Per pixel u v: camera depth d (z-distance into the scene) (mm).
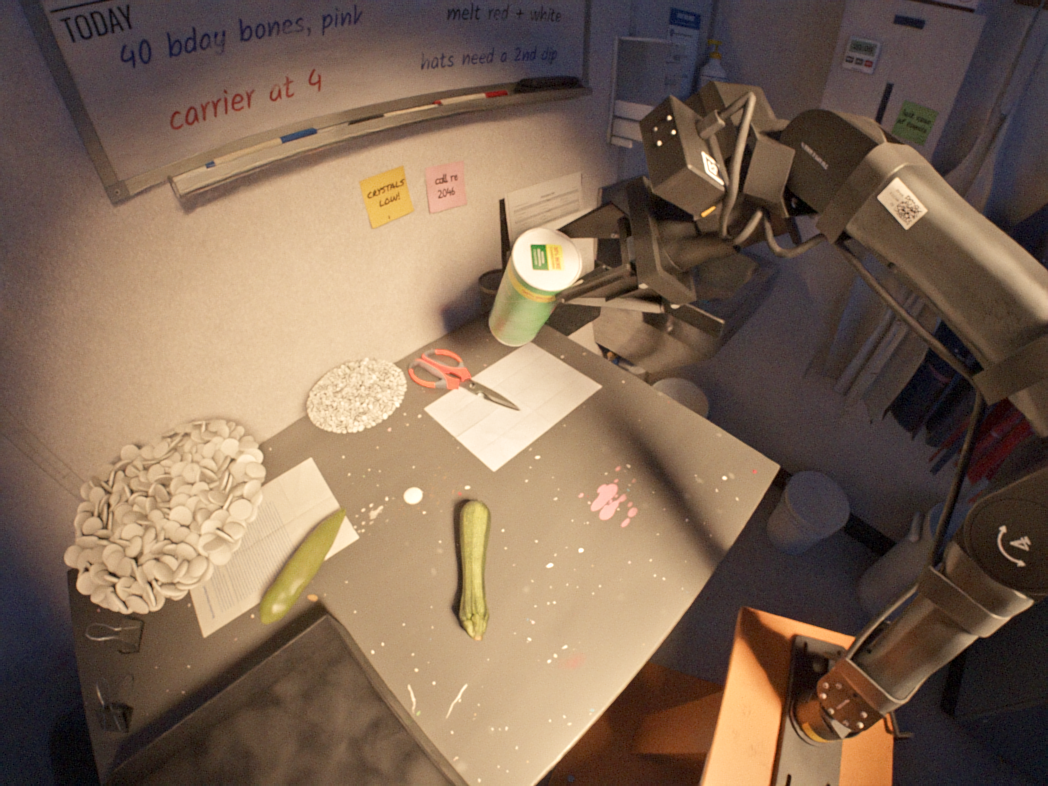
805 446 1384
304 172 487
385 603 452
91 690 331
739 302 946
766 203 260
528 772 328
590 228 394
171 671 366
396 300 713
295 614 434
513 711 371
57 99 252
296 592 430
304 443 620
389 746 338
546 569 486
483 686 389
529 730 357
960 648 194
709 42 850
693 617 1225
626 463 595
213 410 551
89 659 356
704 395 1528
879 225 192
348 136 436
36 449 368
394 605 450
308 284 577
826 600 1216
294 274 553
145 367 447
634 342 1157
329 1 373
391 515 536
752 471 577
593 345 1323
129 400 446
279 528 514
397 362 754
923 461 1054
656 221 336
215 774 296
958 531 187
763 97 272
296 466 588
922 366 912
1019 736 651
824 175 218
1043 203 575
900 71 605
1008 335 145
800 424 1360
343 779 311
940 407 945
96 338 384
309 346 630
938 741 836
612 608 449
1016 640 774
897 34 570
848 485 1309
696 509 538
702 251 323
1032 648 705
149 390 463
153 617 407
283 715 349
